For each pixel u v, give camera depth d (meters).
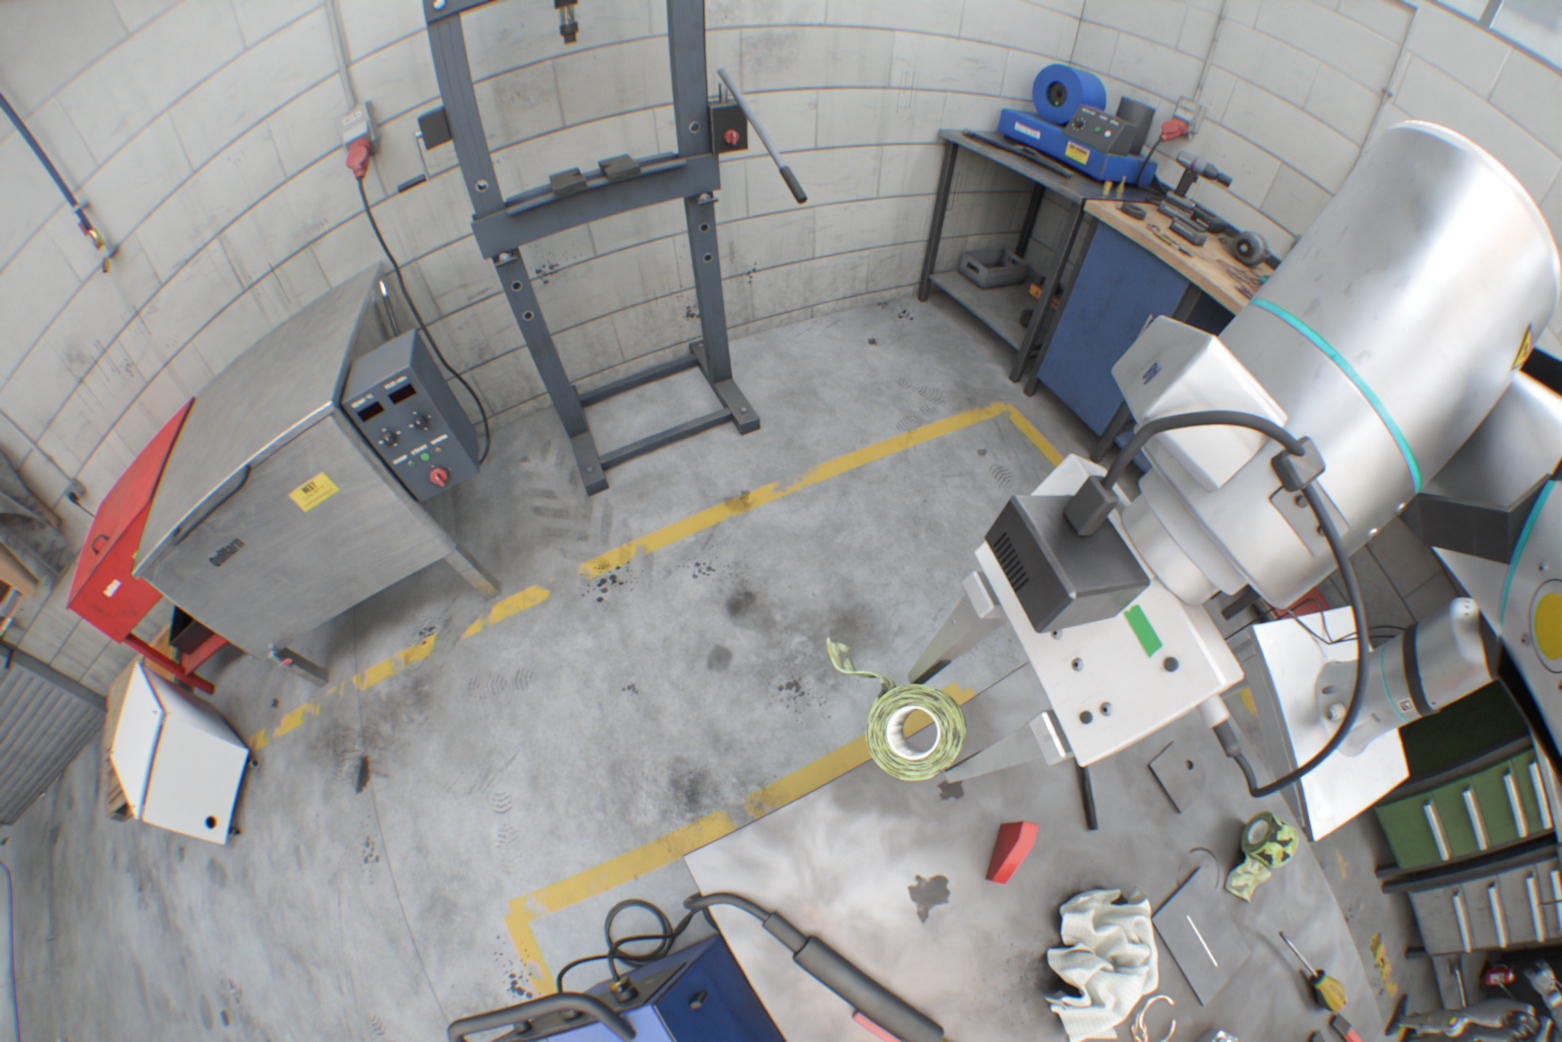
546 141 1.079
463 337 1.442
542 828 1.132
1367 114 0.604
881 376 2.067
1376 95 0.517
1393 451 0.096
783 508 1.689
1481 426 0.084
